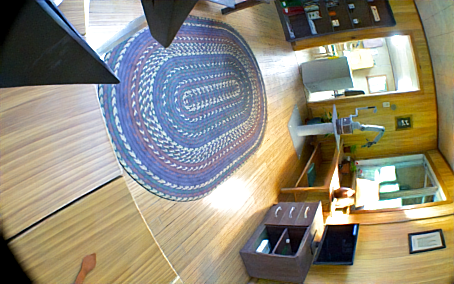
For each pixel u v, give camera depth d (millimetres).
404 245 1657
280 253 1807
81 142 214
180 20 63
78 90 213
